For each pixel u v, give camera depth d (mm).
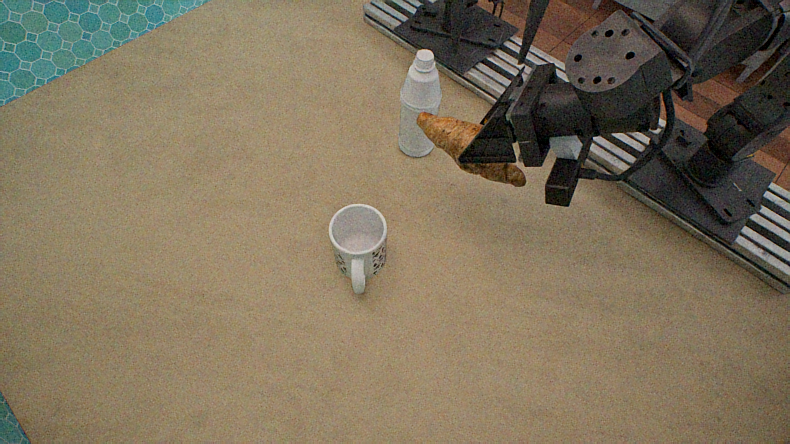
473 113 836
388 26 916
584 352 613
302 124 812
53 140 780
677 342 623
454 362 602
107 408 563
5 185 730
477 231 707
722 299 658
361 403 573
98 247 677
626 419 571
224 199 726
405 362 600
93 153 767
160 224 699
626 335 627
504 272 672
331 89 860
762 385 596
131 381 580
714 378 599
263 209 718
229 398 572
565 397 583
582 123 426
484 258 683
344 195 735
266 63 892
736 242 663
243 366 593
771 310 651
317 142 792
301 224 706
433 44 864
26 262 661
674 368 605
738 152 600
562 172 472
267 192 735
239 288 649
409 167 768
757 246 667
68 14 805
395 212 721
